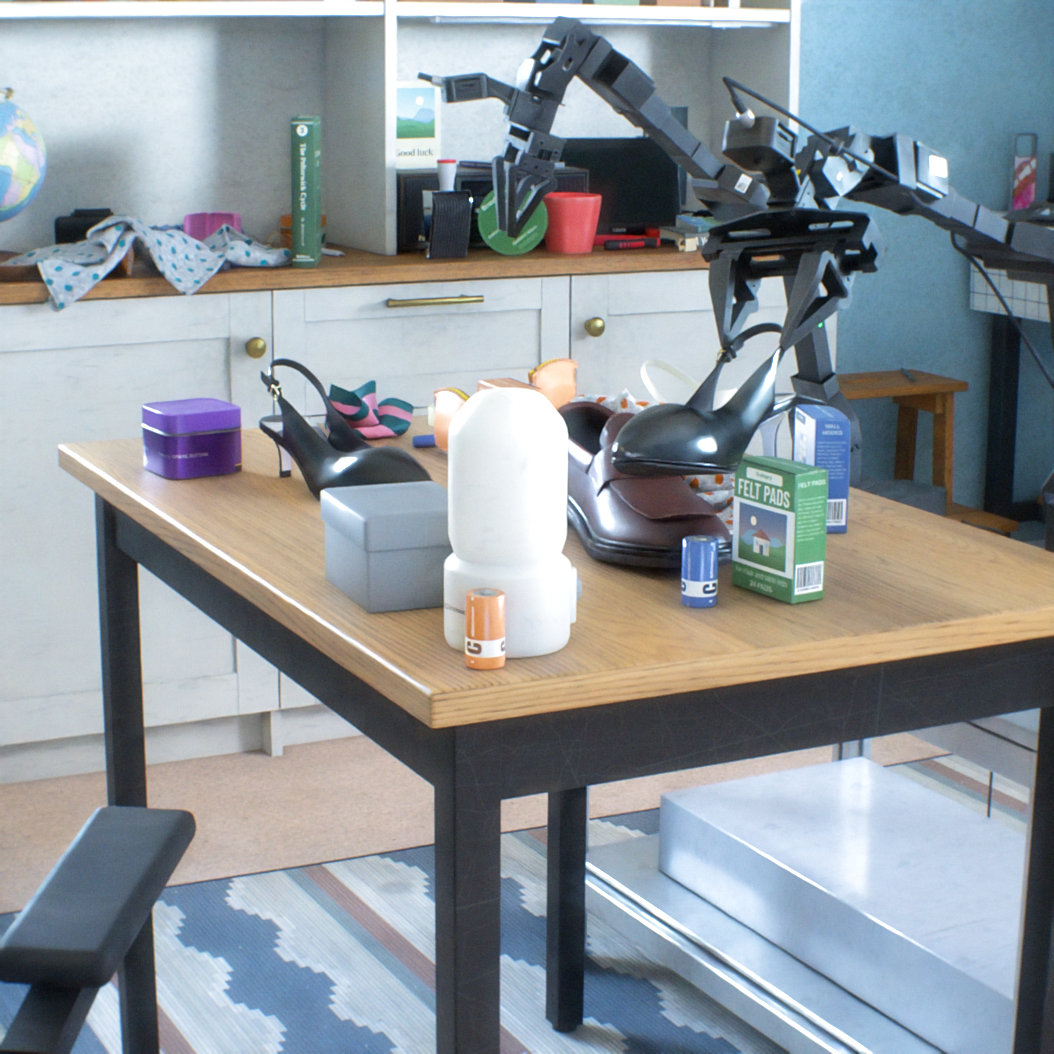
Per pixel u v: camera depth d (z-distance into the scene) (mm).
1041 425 4709
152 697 3415
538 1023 2573
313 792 3384
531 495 1417
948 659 1596
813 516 1572
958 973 2130
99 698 3374
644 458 1477
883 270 4435
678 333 3728
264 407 3404
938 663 1592
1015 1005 1917
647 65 4066
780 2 3891
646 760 1491
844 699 1558
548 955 2540
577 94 4012
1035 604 1583
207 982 2673
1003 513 4569
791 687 1535
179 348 3330
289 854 3122
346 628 1508
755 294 1722
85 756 3449
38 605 3307
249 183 3760
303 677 1686
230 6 3399
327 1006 2611
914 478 4576
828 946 2336
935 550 1752
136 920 1150
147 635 3399
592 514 1740
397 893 2969
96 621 3356
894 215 4421
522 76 2229
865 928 2270
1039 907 1702
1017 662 1628
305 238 3389
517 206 2301
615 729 1474
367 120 3624
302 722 3612
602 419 1885
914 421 4409
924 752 3591
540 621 1436
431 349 3524
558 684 1402
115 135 3634
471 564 1436
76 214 3367
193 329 3326
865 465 4511
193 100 3684
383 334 3480
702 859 2561
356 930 2841
